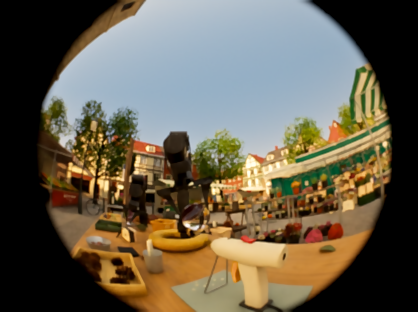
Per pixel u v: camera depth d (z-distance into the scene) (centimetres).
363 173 309.5
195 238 50.0
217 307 10.9
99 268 12.8
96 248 21.9
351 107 155.5
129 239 43.9
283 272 19.9
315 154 434.9
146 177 84.3
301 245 32.6
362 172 315.0
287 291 11.5
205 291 16.0
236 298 13.5
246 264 14.8
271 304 9.2
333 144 391.2
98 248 22.4
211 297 14.4
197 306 11.1
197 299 13.5
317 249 24.5
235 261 16.4
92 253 16.6
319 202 169.0
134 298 9.3
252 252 14.5
